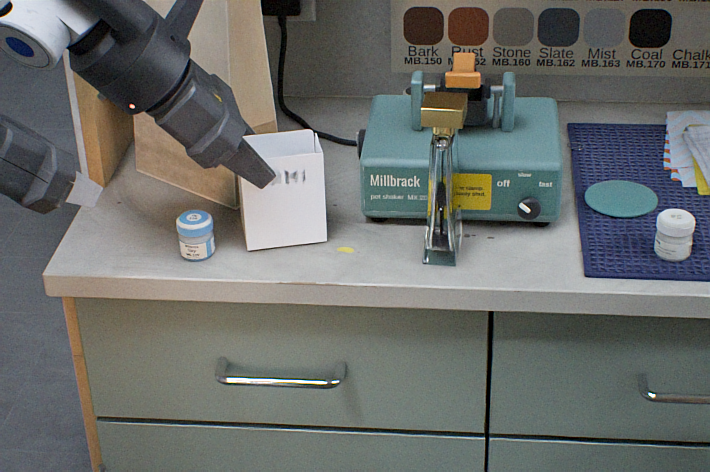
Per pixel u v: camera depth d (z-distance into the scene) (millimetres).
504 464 1294
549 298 1158
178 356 1262
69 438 2372
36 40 1023
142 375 1279
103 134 1329
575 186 1314
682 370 1210
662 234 1175
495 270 1184
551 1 1436
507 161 1212
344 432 1294
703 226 1237
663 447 1262
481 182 1220
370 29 1485
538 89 1504
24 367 2569
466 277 1175
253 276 1186
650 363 1209
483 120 1247
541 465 1289
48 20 1028
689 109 1472
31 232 3038
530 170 1209
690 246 1179
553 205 1226
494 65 1484
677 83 1482
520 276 1174
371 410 1274
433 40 1475
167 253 1226
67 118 3586
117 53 1067
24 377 2540
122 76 1080
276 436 1304
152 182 1353
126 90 1090
